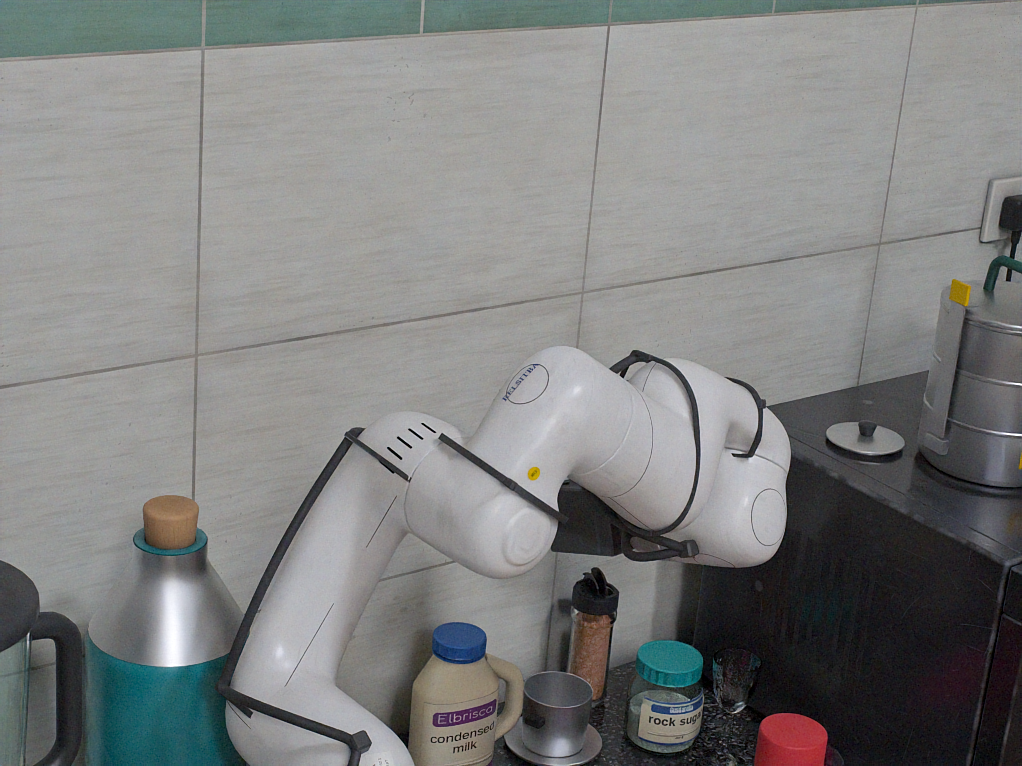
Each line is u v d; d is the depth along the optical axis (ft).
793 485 5.826
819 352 6.584
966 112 6.621
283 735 4.236
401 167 5.256
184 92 4.777
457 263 5.489
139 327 4.929
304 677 4.367
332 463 4.370
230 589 5.396
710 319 6.201
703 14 5.733
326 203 5.147
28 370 4.779
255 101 4.908
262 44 4.864
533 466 4.111
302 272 5.176
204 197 4.914
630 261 5.898
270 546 5.429
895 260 6.662
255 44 4.852
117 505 5.073
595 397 4.151
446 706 5.487
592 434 4.166
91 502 5.021
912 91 6.416
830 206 6.364
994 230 6.892
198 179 4.885
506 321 5.676
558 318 5.798
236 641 4.372
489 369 5.700
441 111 5.273
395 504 4.283
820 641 5.835
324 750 4.153
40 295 4.728
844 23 6.109
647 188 5.837
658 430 4.331
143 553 4.603
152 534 4.609
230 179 4.942
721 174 6.007
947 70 6.486
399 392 5.522
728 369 6.335
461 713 5.518
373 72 5.095
